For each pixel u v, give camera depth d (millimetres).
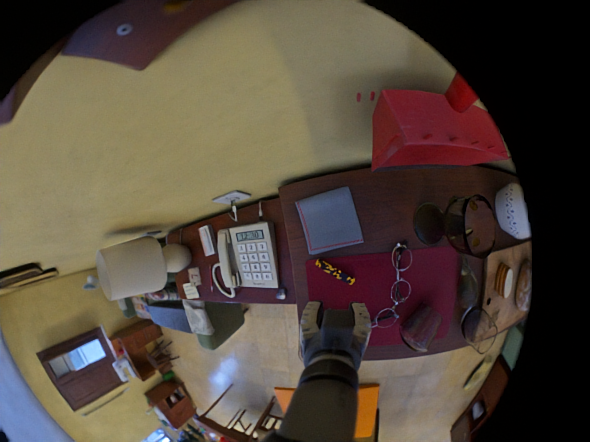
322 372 89
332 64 56
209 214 631
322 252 357
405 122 54
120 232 519
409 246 248
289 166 287
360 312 157
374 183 262
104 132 93
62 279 1645
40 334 1178
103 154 122
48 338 1282
